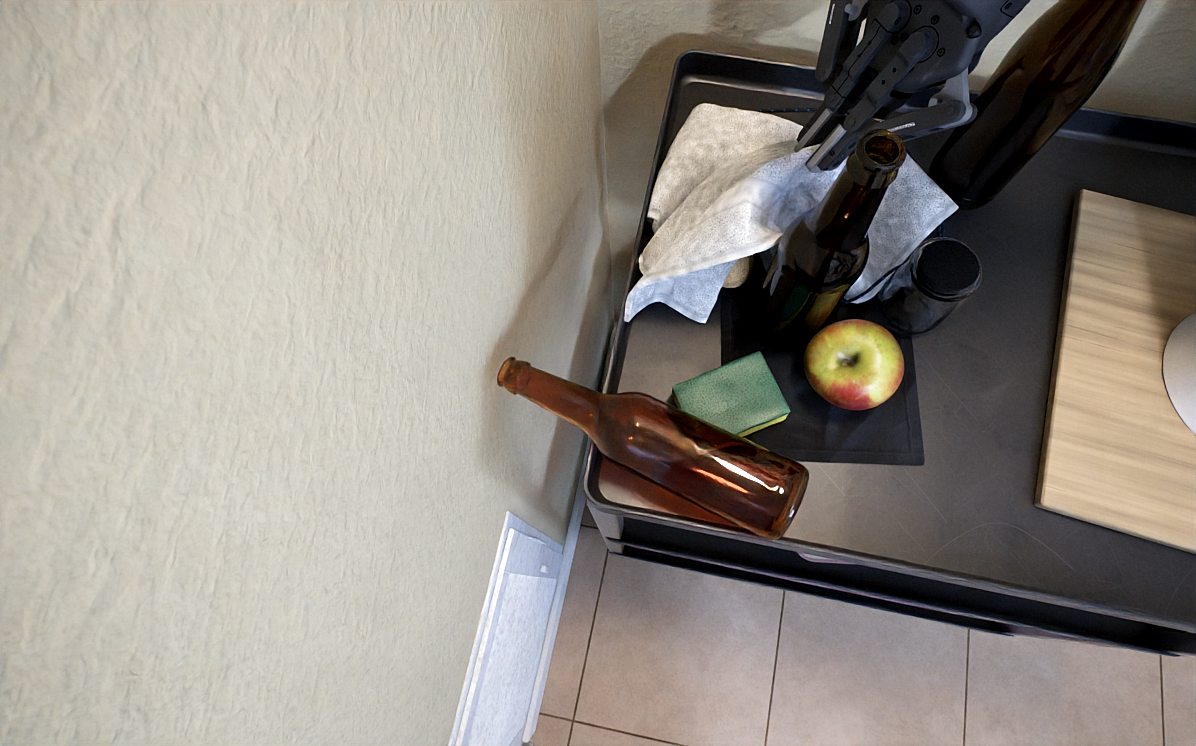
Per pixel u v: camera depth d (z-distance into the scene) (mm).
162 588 194
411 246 320
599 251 967
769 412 502
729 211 454
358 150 255
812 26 608
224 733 240
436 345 379
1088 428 511
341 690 338
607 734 1229
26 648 153
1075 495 496
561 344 795
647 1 619
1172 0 519
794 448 521
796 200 520
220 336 198
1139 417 513
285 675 277
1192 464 502
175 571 198
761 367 512
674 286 546
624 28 654
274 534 248
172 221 172
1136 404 516
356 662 350
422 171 316
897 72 389
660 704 1243
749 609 1291
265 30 192
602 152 827
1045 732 1218
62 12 134
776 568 822
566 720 1238
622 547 1032
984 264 568
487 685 697
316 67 219
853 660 1261
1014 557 494
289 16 202
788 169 451
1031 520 502
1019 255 570
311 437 261
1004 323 551
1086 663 1252
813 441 522
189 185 175
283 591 262
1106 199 572
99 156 148
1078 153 600
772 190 457
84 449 158
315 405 260
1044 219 580
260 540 240
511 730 949
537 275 599
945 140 606
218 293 194
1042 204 584
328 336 259
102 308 156
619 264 1135
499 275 478
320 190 235
